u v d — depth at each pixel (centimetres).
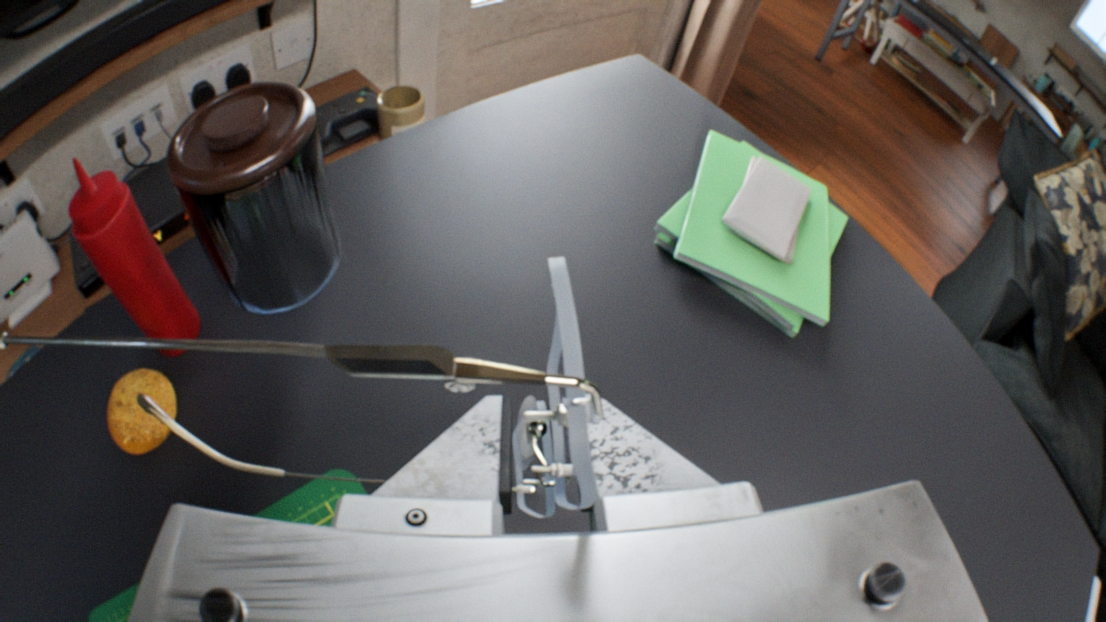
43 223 54.9
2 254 41.1
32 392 29.7
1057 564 35.5
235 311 39.6
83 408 31.0
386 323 41.6
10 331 46.9
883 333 50.5
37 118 37.8
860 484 39.9
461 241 47.5
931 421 45.0
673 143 61.5
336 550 5.4
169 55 59.0
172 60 60.2
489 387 40.1
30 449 26.9
